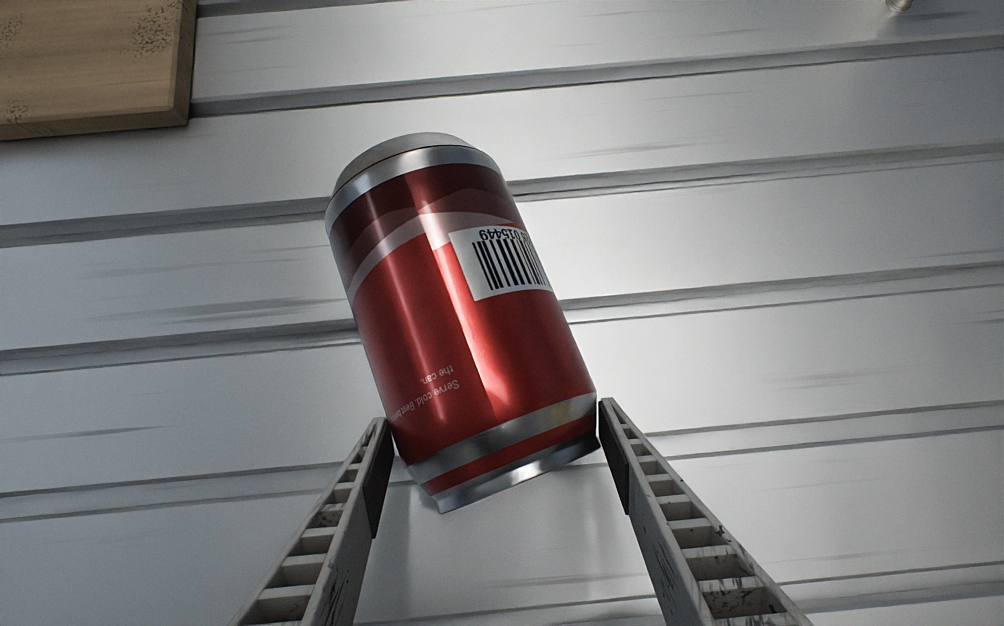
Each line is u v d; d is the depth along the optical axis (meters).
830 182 0.236
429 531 0.201
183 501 0.216
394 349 0.158
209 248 0.232
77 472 0.208
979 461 0.205
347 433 0.211
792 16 0.259
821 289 0.236
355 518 0.130
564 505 0.203
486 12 0.262
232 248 0.231
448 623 0.204
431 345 0.153
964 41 0.259
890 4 0.259
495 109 0.248
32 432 0.212
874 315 0.220
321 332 0.234
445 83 0.255
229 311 0.224
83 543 0.201
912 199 0.234
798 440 0.220
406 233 0.161
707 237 0.230
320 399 0.214
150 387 0.216
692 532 0.116
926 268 0.226
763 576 0.102
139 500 0.217
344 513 0.128
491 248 0.163
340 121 0.247
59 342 0.222
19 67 0.240
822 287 0.236
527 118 0.246
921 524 0.200
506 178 0.239
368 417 0.212
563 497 0.204
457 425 0.147
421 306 0.156
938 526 0.199
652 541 0.123
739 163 0.240
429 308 0.155
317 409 0.213
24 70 0.240
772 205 0.234
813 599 0.204
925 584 0.205
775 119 0.245
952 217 0.231
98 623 0.194
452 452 0.148
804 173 0.251
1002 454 0.206
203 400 0.215
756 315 0.221
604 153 0.241
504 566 0.198
